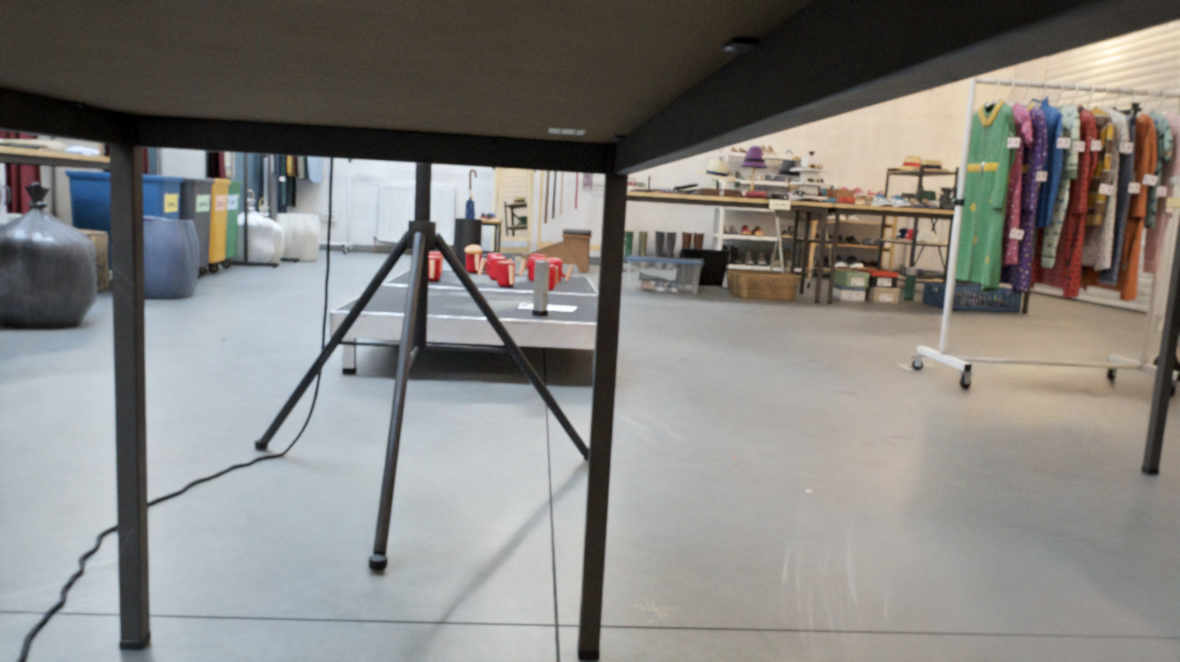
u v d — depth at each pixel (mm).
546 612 1402
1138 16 163
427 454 2218
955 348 4666
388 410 2643
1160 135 3479
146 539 1217
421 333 1916
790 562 1660
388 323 3081
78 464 1985
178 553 1542
